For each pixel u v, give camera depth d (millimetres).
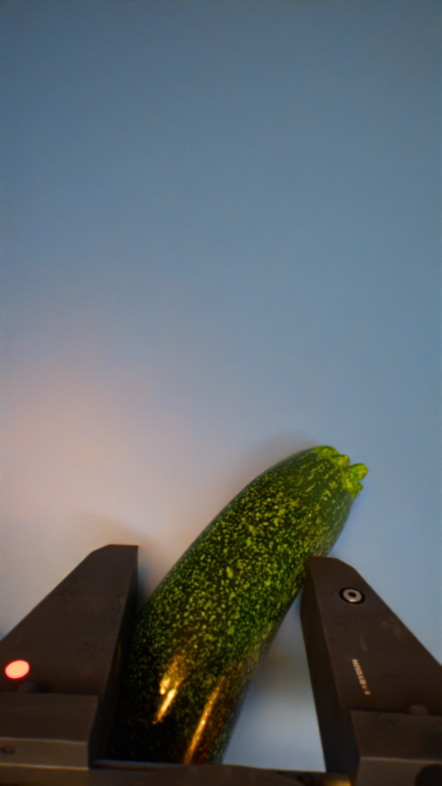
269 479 222
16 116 295
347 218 286
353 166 293
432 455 259
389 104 302
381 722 141
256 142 295
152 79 302
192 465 255
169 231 282
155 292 274
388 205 288
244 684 199
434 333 272
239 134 296
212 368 266
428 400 265
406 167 293
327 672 169
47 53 304
